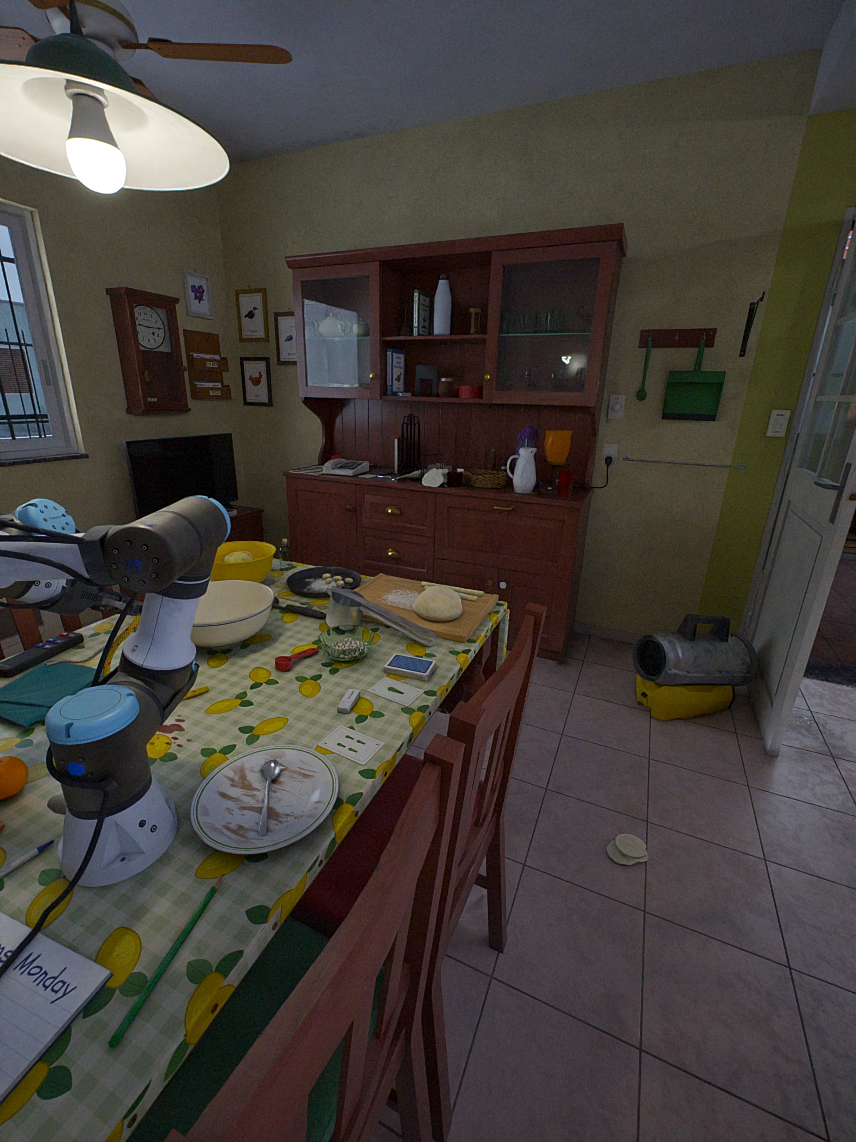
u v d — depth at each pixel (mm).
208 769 762
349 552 2882
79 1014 462
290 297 3072
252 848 613
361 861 937
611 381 2485
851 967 1226
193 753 794
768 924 1321
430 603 1215
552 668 2534
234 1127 285
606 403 2522
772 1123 957
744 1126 953
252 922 546
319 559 2989
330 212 2818
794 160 1991
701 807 1695
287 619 1264
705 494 2459
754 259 2128
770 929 1309
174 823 647
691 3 1683
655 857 1506
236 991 736
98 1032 450
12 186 2148
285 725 866
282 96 2280
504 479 2512
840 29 1647
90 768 550
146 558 506
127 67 2100
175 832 650
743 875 1456
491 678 729
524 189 2400
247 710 904
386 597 1369
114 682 633
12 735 824
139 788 598
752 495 2379
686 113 2083
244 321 3242
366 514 2767
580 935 1283
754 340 2207
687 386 2347
